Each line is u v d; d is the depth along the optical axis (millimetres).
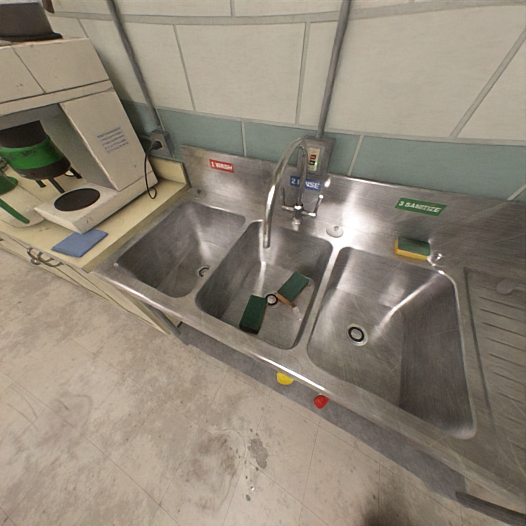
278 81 598
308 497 1006
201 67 664
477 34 425
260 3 516
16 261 2033
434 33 442
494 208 582
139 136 966
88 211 828
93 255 776
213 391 1277
